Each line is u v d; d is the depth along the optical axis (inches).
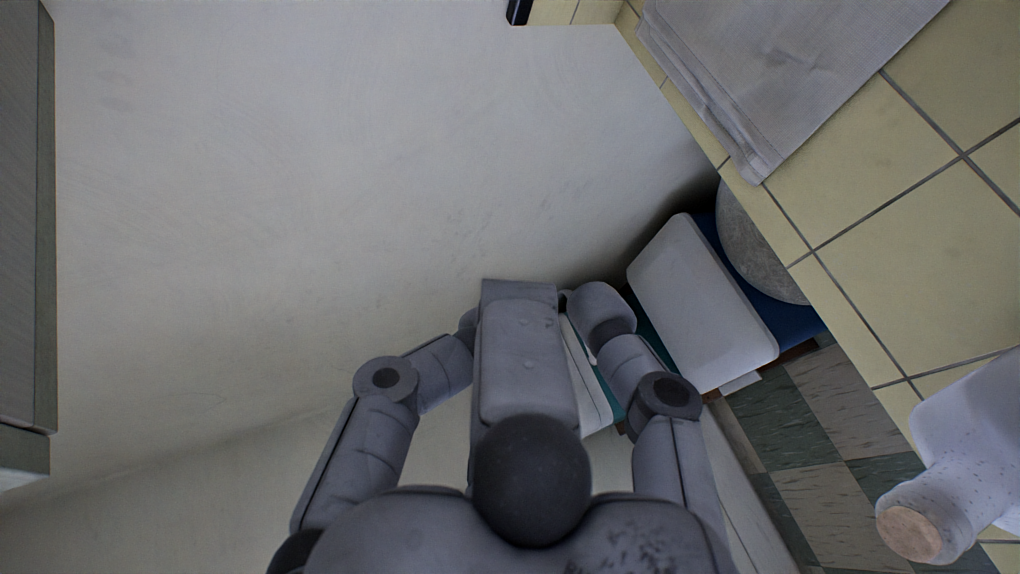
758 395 60.90
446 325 47.41
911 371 12.45
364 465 4.74
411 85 19.17
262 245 24.72
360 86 18.28
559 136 26.16
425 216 28.19
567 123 25.39
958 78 10.29
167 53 14.53
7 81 9.62
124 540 46.82
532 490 2.89
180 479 50.34
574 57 21.25
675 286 39.99
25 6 11.24
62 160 16.33
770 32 13.57
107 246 20.65
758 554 60.94
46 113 10.94
